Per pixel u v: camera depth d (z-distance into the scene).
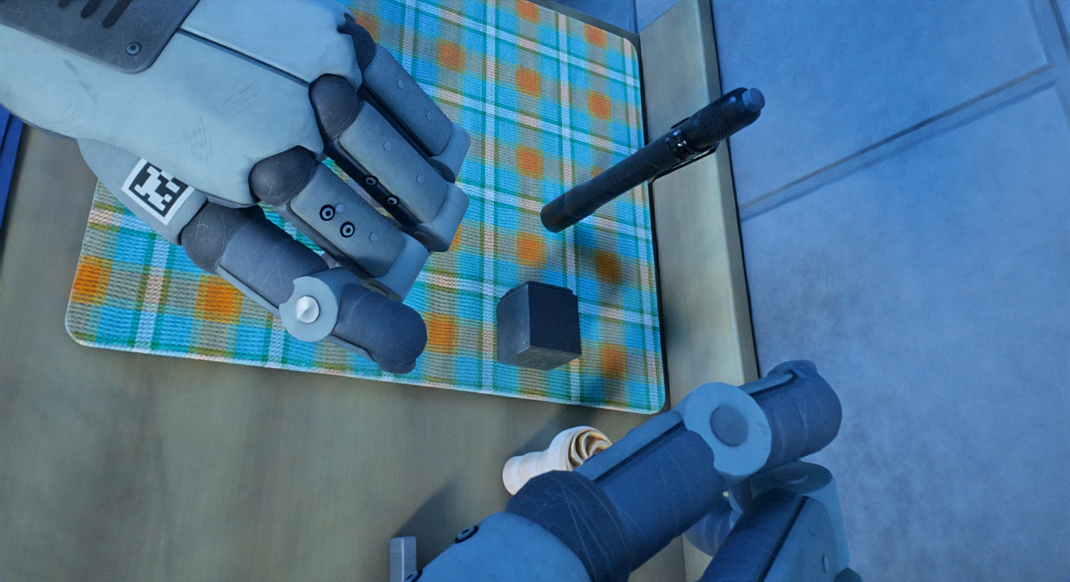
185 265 0.318
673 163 0.350
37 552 0.267
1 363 0.280
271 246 0.185
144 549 0.281
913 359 0.331
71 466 0.279
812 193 0.391
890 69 0.371
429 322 0.363
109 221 0.310
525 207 0.414
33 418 0.279
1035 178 0.307
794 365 0.140
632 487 0.117
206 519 0.294
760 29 0.446
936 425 0.318
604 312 0.416
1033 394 0.292
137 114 0.178
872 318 0.350
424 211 0.201
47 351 0.288
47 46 0.180
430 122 0.209
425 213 0.202
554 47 0.468
